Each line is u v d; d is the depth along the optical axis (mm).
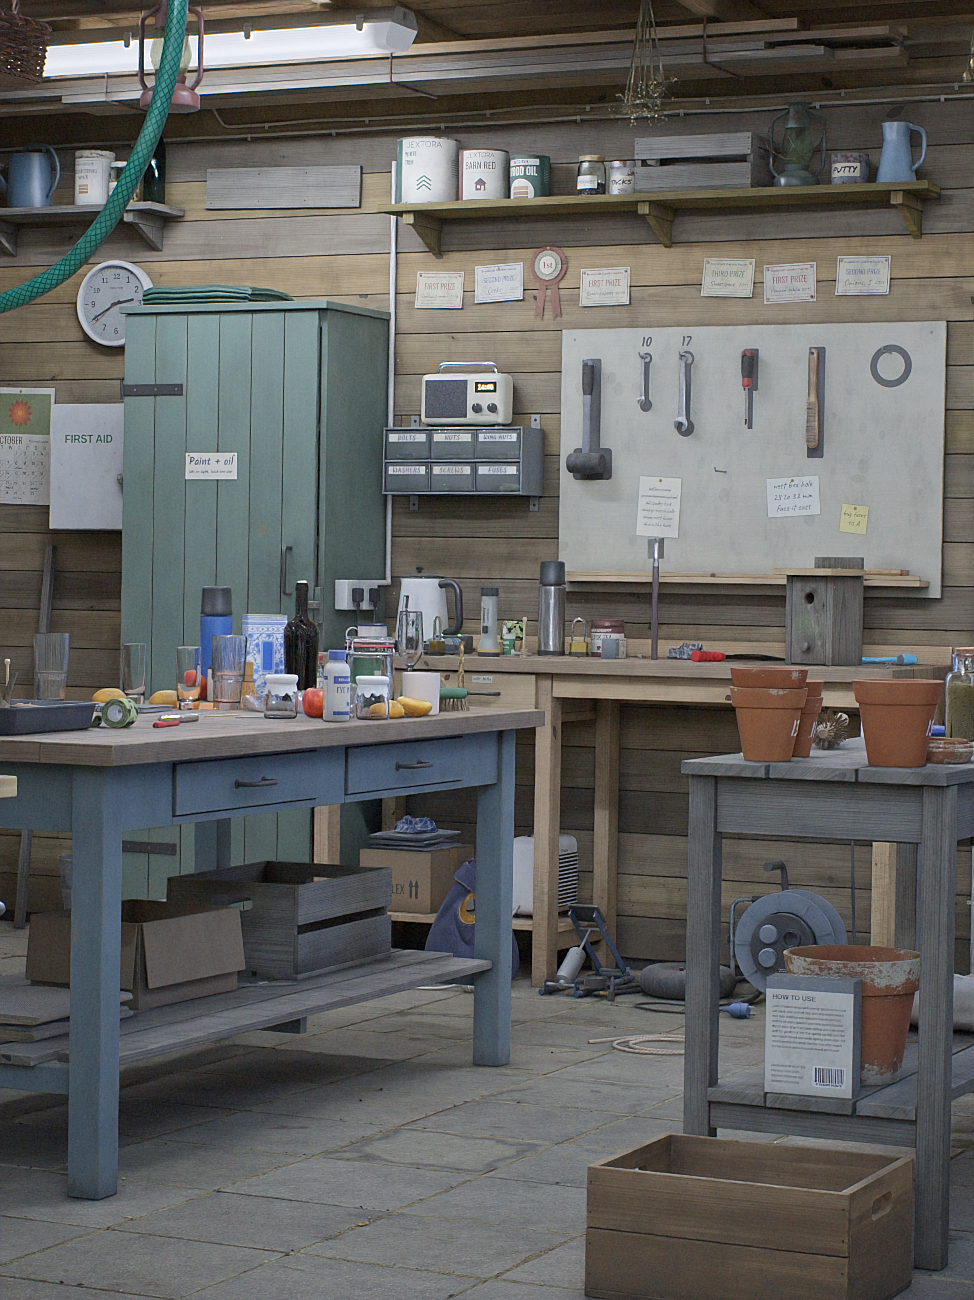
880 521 7997
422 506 8619
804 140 8100
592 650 8239
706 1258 4450
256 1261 4735
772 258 8145
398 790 6188
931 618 7966
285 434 8353
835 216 8065
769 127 7991
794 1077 4848
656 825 8318
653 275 8297
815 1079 4835
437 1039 7036
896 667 7681
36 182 8991
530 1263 4751
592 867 8403
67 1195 5208
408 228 8624
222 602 6910
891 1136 4777
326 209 8741
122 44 7894
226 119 8882
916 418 7950
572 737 8424
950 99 7922
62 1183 5312
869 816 4792
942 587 7952
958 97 7912
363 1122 5953
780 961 7576
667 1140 4789
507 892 6660
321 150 8745
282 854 8378
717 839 4914
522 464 8317
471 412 8426
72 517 8981
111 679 9086
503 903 6642
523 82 7942
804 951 5091
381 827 8684
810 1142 5820
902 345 7963
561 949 8449
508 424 8496
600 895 8301
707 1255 4450
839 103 8046
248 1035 7044
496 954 6637
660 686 7783
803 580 7763
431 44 7901
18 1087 5256
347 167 8689
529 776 8485
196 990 5970
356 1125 5915
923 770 4731
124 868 8604
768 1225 4407
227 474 8435
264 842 8402
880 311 8013
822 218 8081
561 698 7973
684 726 8276
